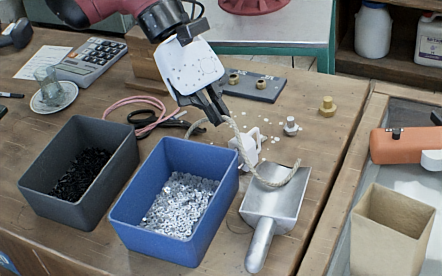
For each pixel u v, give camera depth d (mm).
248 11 1391
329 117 1077
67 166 951
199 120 988
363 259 761
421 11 2692
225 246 841
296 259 831
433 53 2583
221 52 1326
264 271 807
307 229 871
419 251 709
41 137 1031
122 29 2935
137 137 1019
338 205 907
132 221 841
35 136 1034
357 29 2622
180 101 903
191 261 787
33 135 1036
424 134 973
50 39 1325
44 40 1323
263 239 794
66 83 1145
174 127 1054
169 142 914
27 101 1123
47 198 804
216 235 857
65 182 923
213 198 805
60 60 1244
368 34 2590
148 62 1118
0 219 865
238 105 1106
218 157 903
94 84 1166
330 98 1066
